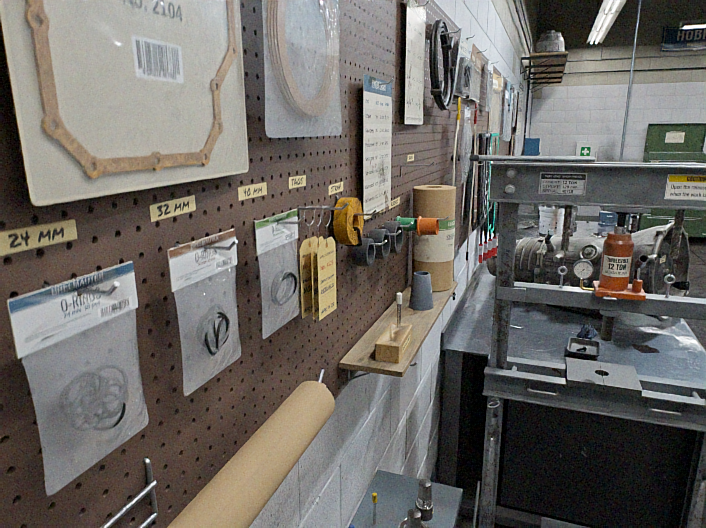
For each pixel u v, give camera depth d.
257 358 0.705
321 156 0.847
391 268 1.307
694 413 1.794
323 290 0.785
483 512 2.192
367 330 1.162
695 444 1.892
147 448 0.514
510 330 2.487
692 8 8.062
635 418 1.829
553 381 1.906
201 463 0.603
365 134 0.985
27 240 0.375
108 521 0.461
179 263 0.482
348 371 1.056
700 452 1.830
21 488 0.387
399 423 1.686
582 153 8.970
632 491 2.230
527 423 2.325
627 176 1.694
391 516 1.270
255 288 0.684
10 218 0.362
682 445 2.111
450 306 2.471
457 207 2.214
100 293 0.371
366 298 1.135
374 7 1.025
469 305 2.843
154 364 0.513
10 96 0.354
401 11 1.199
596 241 2.639
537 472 2.364
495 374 1.973
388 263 1.277
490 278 3.352
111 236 0.448
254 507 0.488
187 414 0.570
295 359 0.819
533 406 2.295
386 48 1.118
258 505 0.494
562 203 1.747
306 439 0.591
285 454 0.550
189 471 0.582
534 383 1.970
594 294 1.832
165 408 0.534
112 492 0.475
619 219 1.763
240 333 0.659
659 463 2.161
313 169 0.822
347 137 0.948
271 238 0.642
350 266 1.022
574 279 2.661
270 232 0.639
